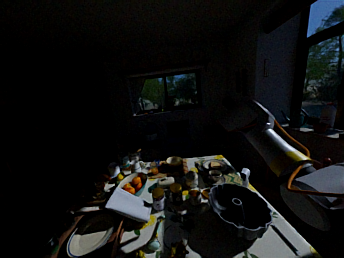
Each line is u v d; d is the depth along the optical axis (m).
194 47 2.051
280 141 0.291
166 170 1.049
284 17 1.084
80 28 1.344
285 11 1.067
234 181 0.818
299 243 0.459
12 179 1.428
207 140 2.429
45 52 1.768
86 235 0.565
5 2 0.952
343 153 0.932
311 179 0.221
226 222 0.477
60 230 0.621
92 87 2.031
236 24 1.657
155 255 0.477
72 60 2.124
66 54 1.905
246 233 0.456
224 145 2.123
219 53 2.065
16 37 1.361
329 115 1.074
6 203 1.992
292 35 1.342
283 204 0.933
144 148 2.018
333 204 0.187
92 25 1.329
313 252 0.430
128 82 2.284
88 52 1.929
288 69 1.421
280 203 0.946
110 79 2.188
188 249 0.483
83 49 1.817
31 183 1.290
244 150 1.853
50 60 2.042
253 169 1.730
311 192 0.187
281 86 1.466
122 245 0.525
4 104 2.320
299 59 1.360
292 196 0.228
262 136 0.311
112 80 2.191
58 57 1.970
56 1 0.998
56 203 1.591
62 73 1.907
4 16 1.078
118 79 2.187
